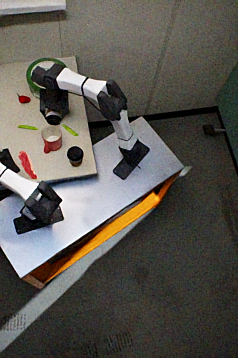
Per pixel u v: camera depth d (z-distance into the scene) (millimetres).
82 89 1279
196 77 2113
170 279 2110
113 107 1271
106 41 1685
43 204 1132
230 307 2080
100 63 1826
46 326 1963
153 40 1742
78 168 1525
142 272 2111
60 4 1321
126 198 1570
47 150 1515
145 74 1988
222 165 2410
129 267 2115
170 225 2229
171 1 1535
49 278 1926
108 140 1666
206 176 2371
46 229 1492
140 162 1639
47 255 1454
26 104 1616
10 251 1447
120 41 1704
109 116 1302
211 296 2094
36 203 1082
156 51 1823
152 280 2099
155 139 1688
